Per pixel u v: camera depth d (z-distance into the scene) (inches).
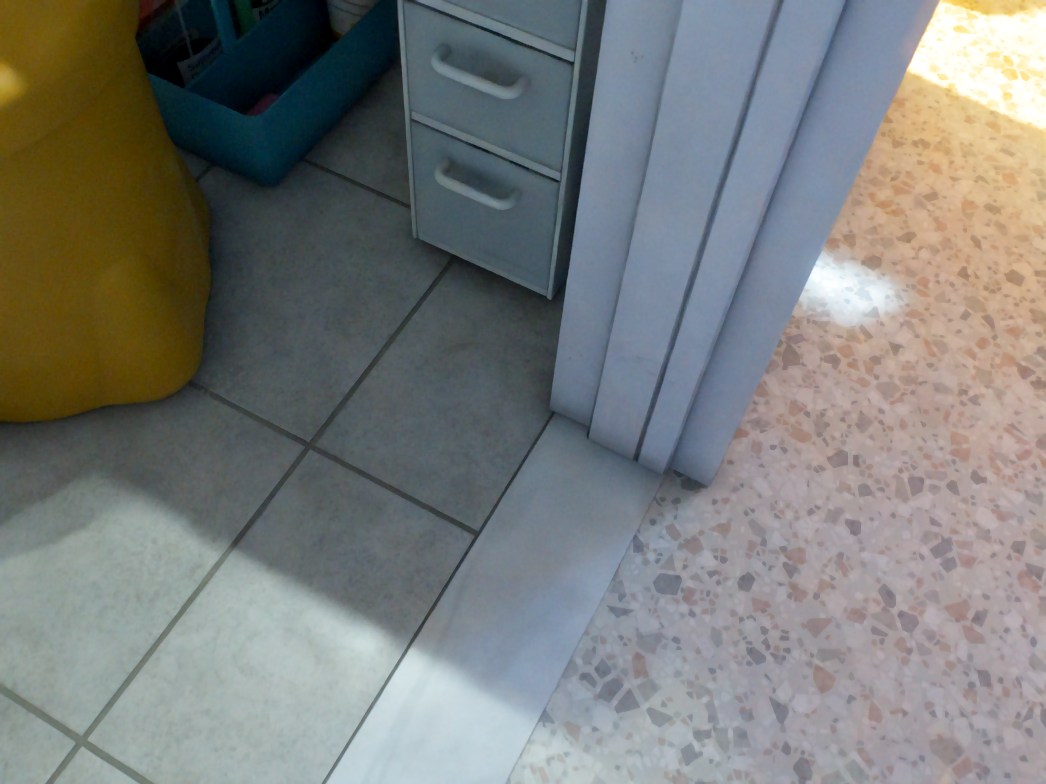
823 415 40.26
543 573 35.78
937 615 35.72
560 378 37.53
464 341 41.44
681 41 22.83
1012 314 43.72
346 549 36.00
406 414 39.32
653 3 23.02
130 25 29.94
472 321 42.04
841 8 20.41
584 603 35.22
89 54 27.94
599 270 31.46
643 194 27.19
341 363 40.50
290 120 44.27
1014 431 40.29
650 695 33.61
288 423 38.81
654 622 35.04
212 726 32.34
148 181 33.84
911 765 32.75
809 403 40.55
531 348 41.42
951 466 39.22
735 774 32.32
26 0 28.02
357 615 34.65
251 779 31.50
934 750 33.06
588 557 36.21
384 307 42.21
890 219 46.56
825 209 25.11
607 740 32.71
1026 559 37.13
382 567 35.69
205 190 45.43
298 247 43.82
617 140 26.85
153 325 36.13
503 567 35.83
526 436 39.04
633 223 28.38
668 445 36.37
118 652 33.54
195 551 35.69
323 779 31.61
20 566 35.04
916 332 42.89
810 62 21.59
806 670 34.36
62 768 31.45
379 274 43.20
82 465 37.37
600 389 35.77
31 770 31.33
